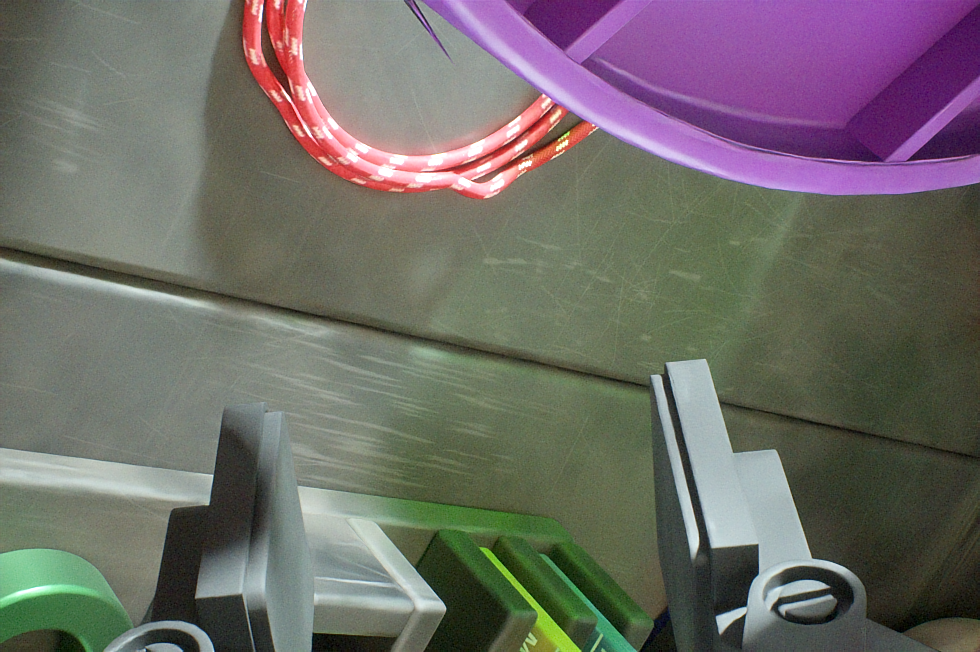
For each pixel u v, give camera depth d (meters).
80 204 0.357
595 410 0.482
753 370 0.513
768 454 0.216
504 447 0.469
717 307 0.488
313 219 0.392
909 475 0.592
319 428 0.428
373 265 0.409
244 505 0.202
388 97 0.386
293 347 0.409
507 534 0.470
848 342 0.532
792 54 0.131
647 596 0.544
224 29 0.354
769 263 0.491
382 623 0.402
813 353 0.525
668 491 0.211
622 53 0.121
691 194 0.458
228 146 0.369
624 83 0.120
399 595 0.406
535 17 0.114
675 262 0.468
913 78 0.138
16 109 0.338
